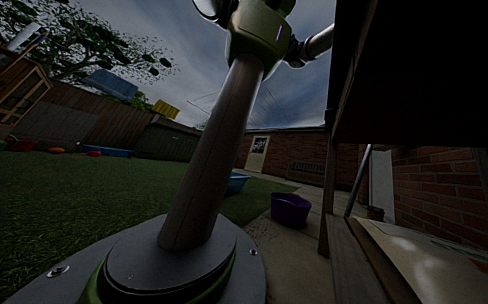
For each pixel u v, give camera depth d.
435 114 0.260
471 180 0.474
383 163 1.334
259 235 0.554
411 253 0.215
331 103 0.430
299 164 3.656
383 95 0.229
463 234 0.480
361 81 0.205
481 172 0.392
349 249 0.286
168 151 3.263
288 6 0.522
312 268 0.413
